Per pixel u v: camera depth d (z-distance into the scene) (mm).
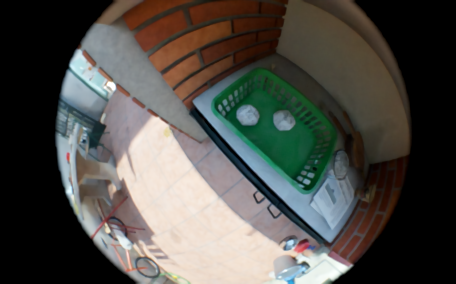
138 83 160
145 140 775
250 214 582
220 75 356
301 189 162
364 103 181
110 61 58
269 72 256
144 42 92
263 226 540
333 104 333
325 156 192
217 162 707
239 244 489
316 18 123
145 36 83
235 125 311
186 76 253
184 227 539
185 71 236
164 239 463
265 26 242
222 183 662
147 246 362
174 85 245
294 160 272
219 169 692
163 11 61
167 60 171
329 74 287
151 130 803
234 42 254
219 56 272
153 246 388
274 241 476
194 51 214
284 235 488
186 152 734
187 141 759
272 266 335
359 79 153
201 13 114
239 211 593
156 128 807
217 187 653
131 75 129
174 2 54
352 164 220
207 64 285
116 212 456
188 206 606
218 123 318
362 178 203
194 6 88
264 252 436
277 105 326
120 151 746
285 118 254
